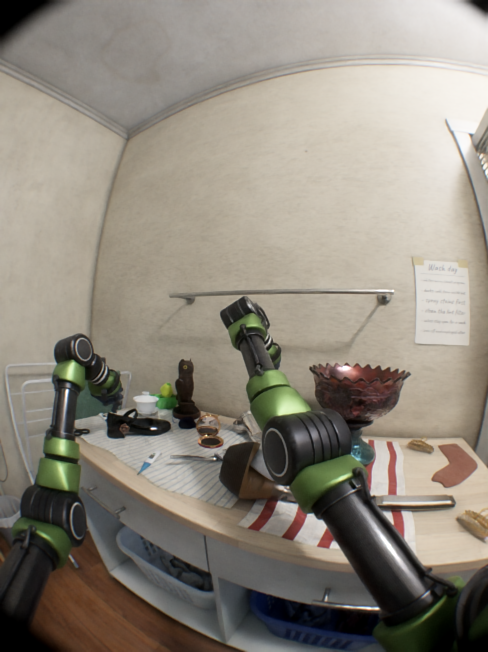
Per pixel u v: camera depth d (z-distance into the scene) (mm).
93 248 1342
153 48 652
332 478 236
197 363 1019
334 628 406
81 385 415
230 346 960
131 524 445
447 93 572
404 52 570
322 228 834
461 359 633
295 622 447
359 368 717
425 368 685
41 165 858
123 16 385
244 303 559
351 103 773
